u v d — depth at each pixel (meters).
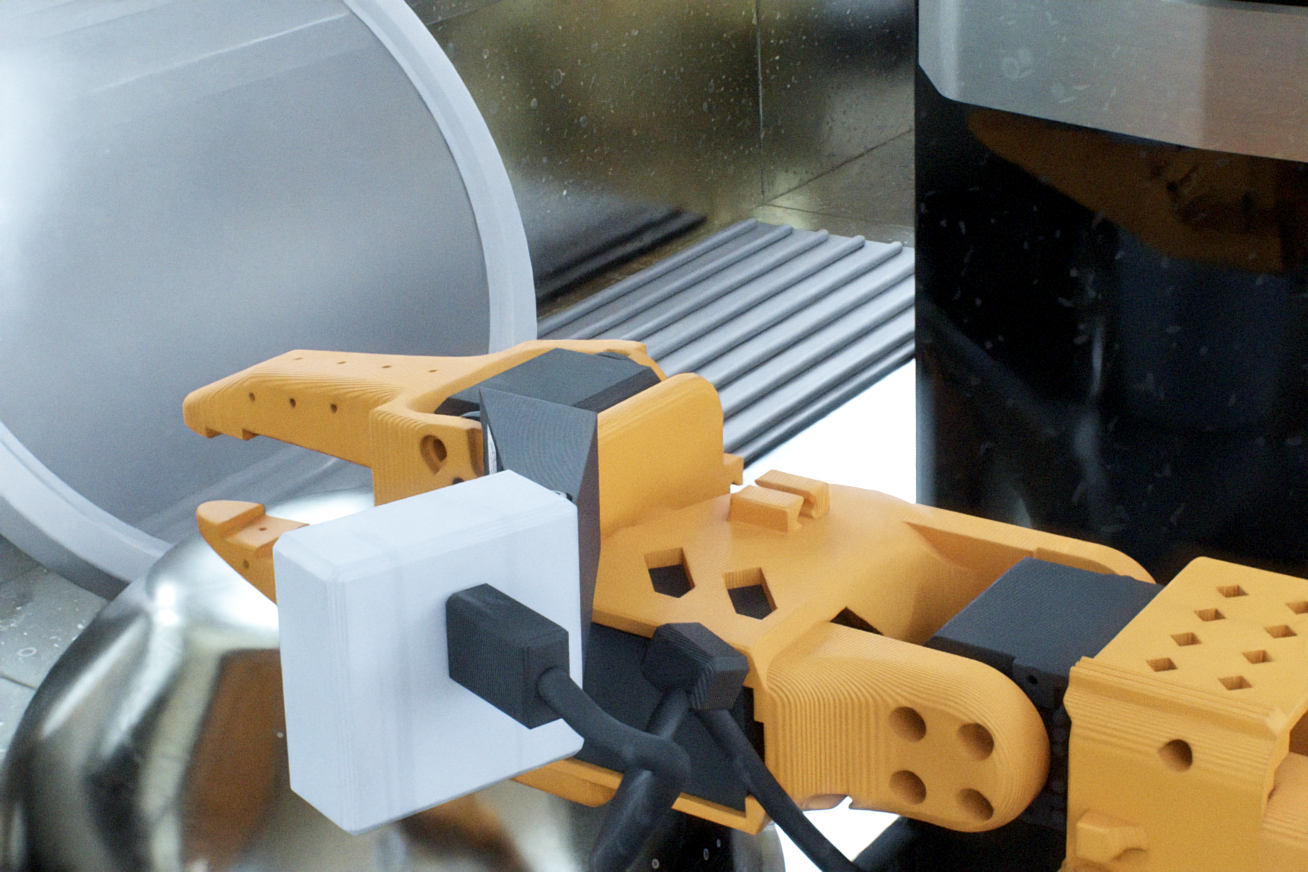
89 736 0.480
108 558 0.589
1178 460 0.483
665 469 0.375
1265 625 0.322
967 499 0.517
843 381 0.804
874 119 1.070
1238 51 0.410
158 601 0.495
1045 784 0.328
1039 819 0.328
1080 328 0.486
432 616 0.286
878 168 1.045
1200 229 0.463
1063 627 0.330
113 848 0.464
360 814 0.287
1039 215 0.483
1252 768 0.296
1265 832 0.297
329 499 0.537
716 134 0.964
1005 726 0.316
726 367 0.820
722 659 0.317
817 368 0.816
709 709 0.319
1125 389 0.485
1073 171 0.475
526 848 0.461
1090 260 0.479
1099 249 0.477
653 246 0.941
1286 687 0.306
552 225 0.883
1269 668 0.311
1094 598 0.338
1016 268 0.490
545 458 0.324
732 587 0.346
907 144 1.079
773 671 0.325
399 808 0.291
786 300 0.881
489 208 0.725
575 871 0.465
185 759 0.465
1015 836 0.541
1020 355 0.496
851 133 1.055
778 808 0.325
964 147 0.487
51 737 0.490
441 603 0.286
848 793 0.329
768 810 0.326
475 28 0.825
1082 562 0.351
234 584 0.498
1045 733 0.320
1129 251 0.474
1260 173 0.452
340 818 0.288
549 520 0.293
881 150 1.071
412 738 0.289
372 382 0.388
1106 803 0.309
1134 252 0.473
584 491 0.321
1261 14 0.405
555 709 0.272
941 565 0.361
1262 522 0.477
